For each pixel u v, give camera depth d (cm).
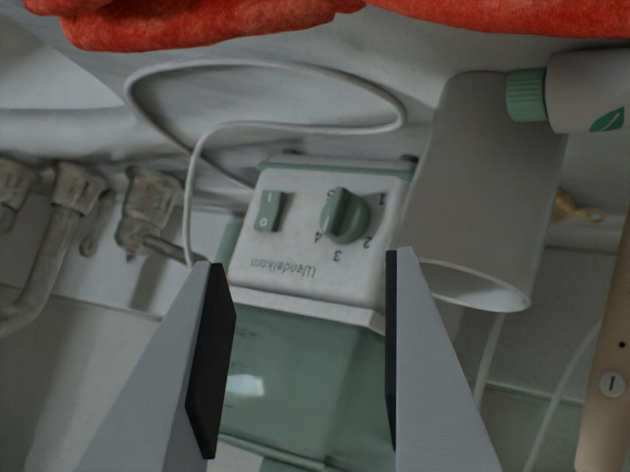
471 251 44.2
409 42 47.0
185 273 88.7
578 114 40.9
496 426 68.9
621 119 40.5
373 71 51.3
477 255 44.1
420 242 45.1
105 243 96.4
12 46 93.7
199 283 17.3
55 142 84.2
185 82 61.2
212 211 89.3
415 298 16.2
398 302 16.2
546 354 66.5
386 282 16.8
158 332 16.5
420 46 47.0
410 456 13.7
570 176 56.3
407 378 14.8
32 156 91.4
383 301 58.3
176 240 90.9
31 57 91.6
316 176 63.5
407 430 14.0
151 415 15.0
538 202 45.8
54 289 98.3
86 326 96.8
